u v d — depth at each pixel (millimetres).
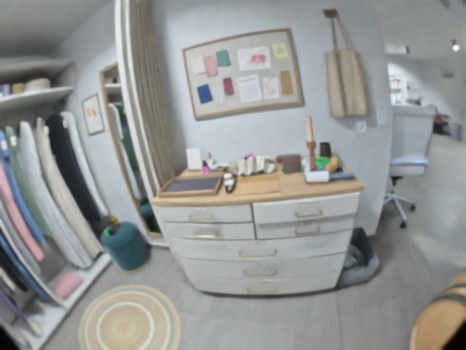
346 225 741
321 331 706
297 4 846
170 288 1252
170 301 1120
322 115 1068
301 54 967
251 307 1020
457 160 1743
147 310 1018
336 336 632
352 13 779
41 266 1001
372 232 1265
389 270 912
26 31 610
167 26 1031
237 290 1031
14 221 660
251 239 867
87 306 942
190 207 856
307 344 649
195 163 1231
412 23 1387
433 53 2387
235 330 855
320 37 900
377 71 881
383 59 839
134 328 839
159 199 903
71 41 1160
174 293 1200
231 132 1215
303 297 1004
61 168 1353
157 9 989
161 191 948
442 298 241
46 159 1111
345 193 695
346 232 757
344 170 843
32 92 839
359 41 844
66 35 1110
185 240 943
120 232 1418
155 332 831
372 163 1091
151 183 1031
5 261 444
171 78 1159
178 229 923
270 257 881
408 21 1384
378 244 1202
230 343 761
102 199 1669
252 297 1104
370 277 943
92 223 1896
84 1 790
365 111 929
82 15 959
